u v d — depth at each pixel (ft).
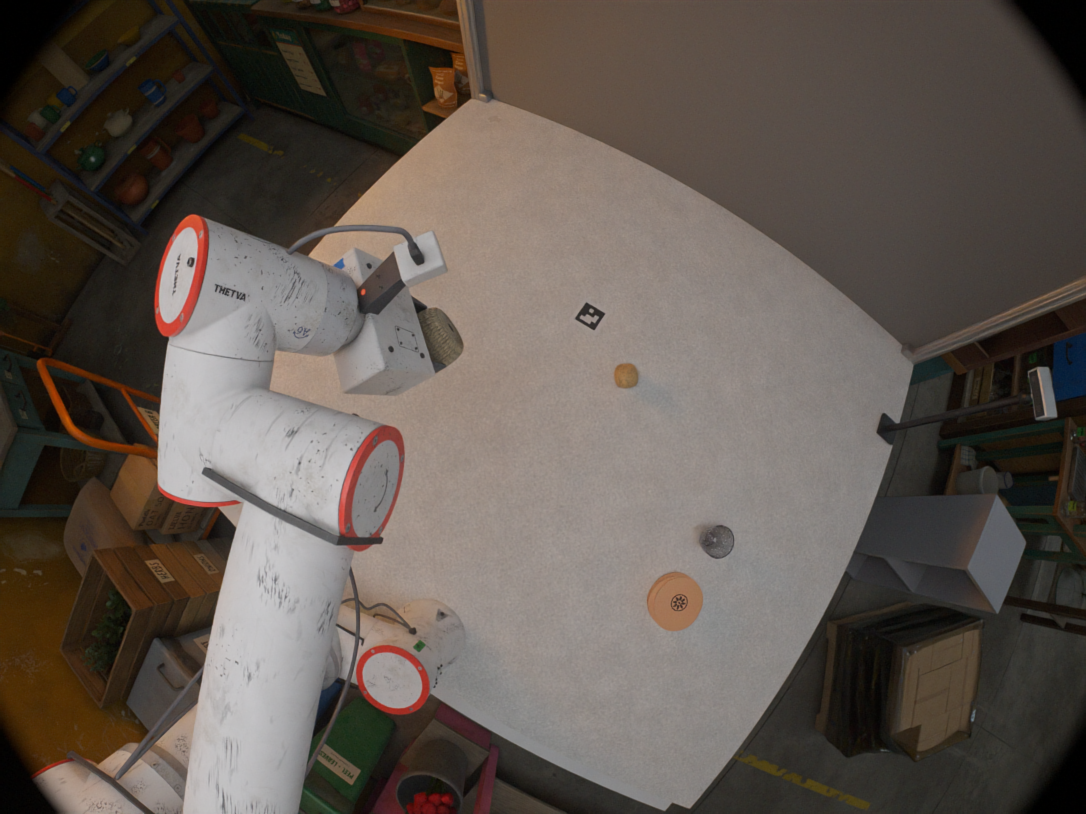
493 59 2.622
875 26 1.079
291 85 5.312
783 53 1.497
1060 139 0.836
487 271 2.694
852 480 2.438
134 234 6.070
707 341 2.618
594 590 2.300
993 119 1.019
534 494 2.410
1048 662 4.361
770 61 1.585
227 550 4.580
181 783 0.605
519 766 4.374
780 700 4.558
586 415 2.507
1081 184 0.879
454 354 1.493
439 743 3.889
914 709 3.134
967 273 1.751
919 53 1.044
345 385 1.073
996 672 4.419
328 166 6.251
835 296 2.730
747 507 2.403
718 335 2.629
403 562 2.313
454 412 2.500
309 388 2.519
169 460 0.616
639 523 2.382
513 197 2.829
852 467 2.457
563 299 2.657
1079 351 2.994
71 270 5.366
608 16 1.847
